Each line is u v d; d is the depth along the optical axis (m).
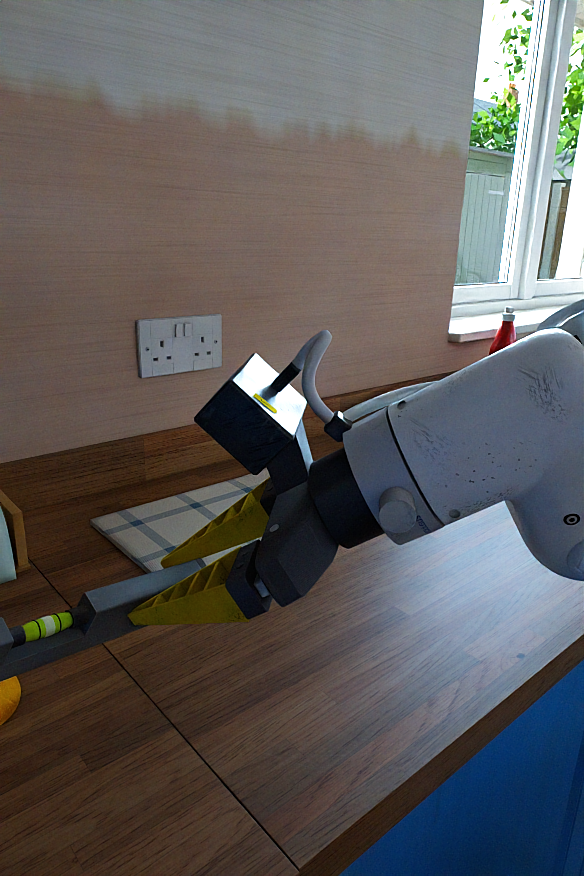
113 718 0.501
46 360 0.837
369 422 0.345
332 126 1.049
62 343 0.845
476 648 0.599
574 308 0.393
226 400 0.323
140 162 0.851
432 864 0.585
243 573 0.320
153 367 0.935
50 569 0.712
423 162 1.216
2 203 0.754
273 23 0.928
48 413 0.858
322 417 0.352
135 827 0.411
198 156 0.904
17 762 0.458
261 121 0.958
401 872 0.544
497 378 0.314
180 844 0.401
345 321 1.189
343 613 0.647
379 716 0.511
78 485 0.893
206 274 0.964
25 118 0.746
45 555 0.741
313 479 0.353
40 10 0.728
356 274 1.176
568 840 0.857
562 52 1.676
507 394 0.307
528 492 0.327
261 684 0.543
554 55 1.677
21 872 0.381
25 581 0.687
